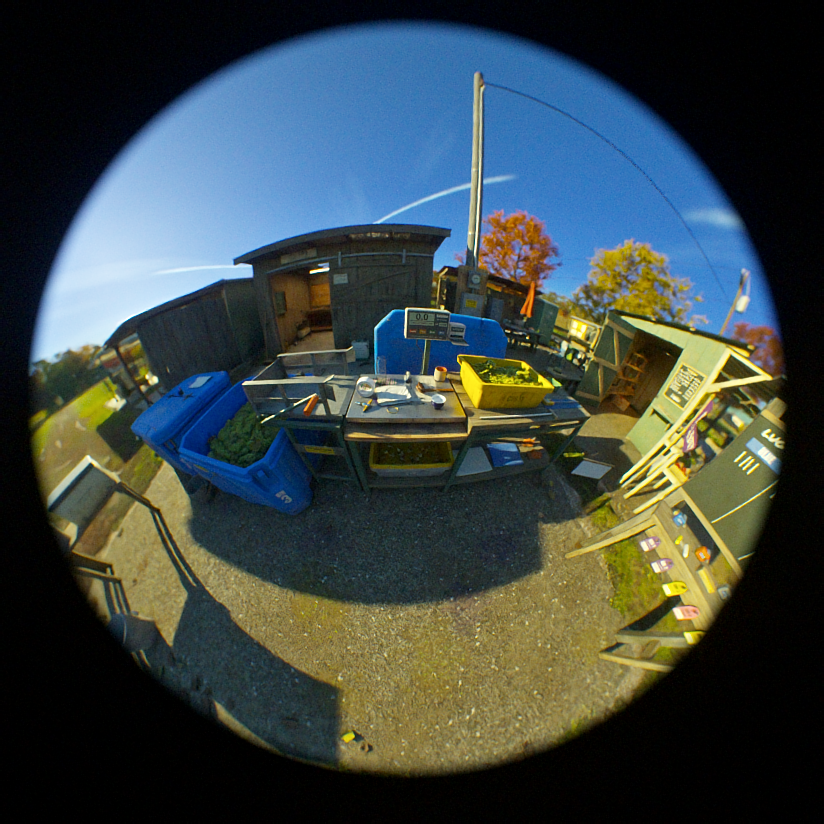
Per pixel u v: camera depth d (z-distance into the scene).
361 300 3.060
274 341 3.329
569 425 0.969
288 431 0.853
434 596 0.645
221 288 2.159
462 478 1.243
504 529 1.011
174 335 1.320
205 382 1.174
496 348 1.444
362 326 3.389
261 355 3.911
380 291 2.999
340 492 1.282
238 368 3.242
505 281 5.416
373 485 1.180
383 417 0.856
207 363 2.281
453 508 1.215
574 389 2.513
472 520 1.115
